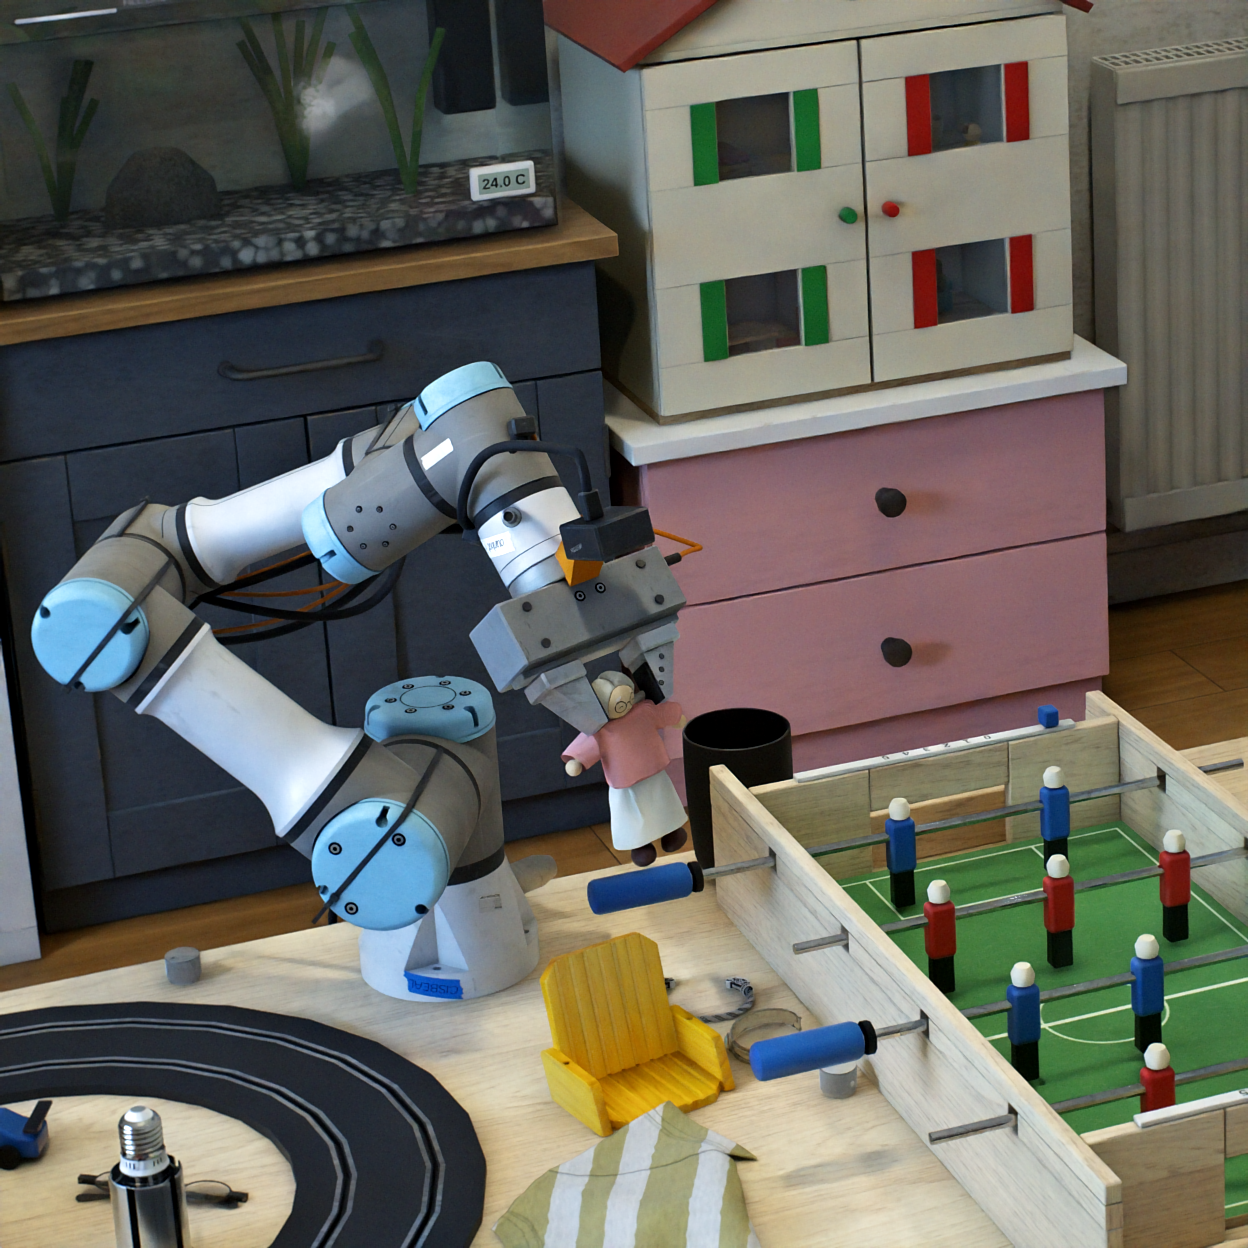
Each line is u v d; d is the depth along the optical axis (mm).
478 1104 2431
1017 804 2622
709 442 4023
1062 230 4153
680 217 3973
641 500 4060
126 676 2402
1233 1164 2258
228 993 2598
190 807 3942
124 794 3917
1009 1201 2228
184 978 2610
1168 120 4468
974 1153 2272
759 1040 2499
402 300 3863
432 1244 2250
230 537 2485
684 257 3989
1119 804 2736
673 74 3921
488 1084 2456
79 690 3856
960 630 4236
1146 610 4716
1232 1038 2411
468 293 3888
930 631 4222
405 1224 2274
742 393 4063
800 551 4128
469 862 2564
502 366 3927
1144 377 4556
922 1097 2345
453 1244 2249
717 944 2639
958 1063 2273
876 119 4026
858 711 4217
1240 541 4785
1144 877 2511
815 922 2491
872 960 2393
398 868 2415
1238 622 4664
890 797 2659
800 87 3981
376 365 3873
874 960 2391
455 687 2578
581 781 4110
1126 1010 2454
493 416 2327
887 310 4100
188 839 3952
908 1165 2332
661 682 2320
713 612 4109
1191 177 4500
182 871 3988
